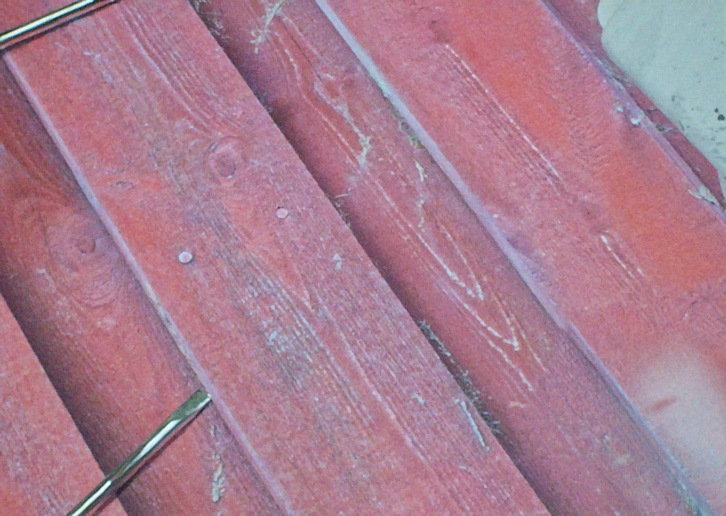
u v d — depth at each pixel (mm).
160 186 852
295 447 782
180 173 856
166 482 773
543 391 797
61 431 786
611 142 866
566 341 810
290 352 806
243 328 813
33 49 894
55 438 784
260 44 896
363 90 881
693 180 855
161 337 810
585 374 801
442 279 826
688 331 813
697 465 778
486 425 788
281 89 881
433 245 836
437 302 820
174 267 829
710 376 801
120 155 861
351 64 889
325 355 806
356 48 895
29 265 829
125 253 833
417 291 823
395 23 903
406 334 811
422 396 795
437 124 871
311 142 865
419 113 874
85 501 758
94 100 878
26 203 847
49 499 769
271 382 799
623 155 862
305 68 888
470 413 791
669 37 445
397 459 780
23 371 801
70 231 839
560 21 904
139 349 807
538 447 783
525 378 800
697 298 821
